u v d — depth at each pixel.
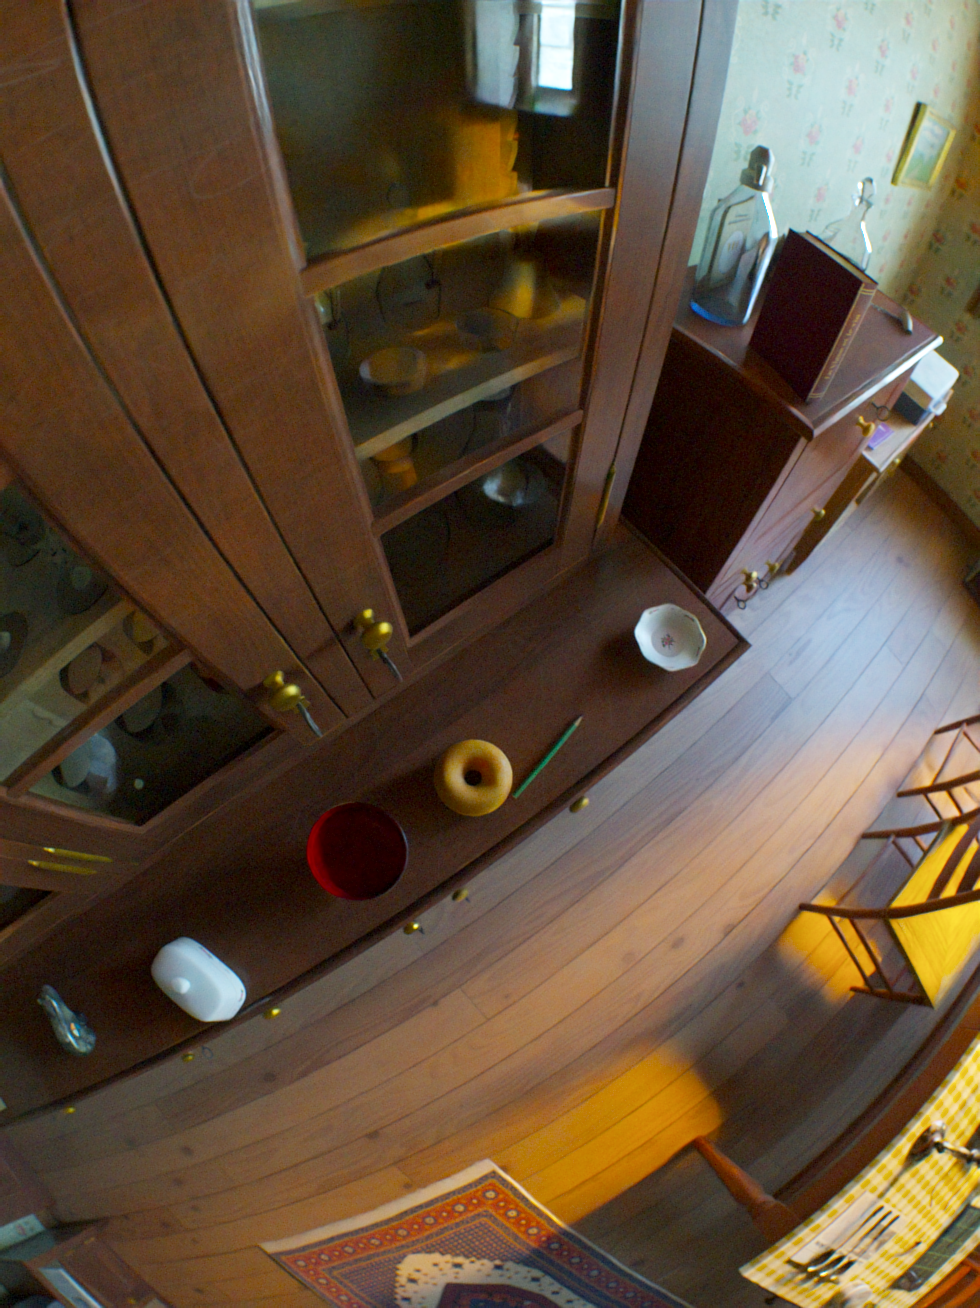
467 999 1.361
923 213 1.051
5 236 0.107
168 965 0.536
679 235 0.347
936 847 1.058
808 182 0.706
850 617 1.835
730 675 1.749
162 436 0.246
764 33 0.333
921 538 2.000
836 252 0.450
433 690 0.738
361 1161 1.114
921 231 1.161
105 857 0.529
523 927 1.449
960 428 1.737
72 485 0.225
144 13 0.059
